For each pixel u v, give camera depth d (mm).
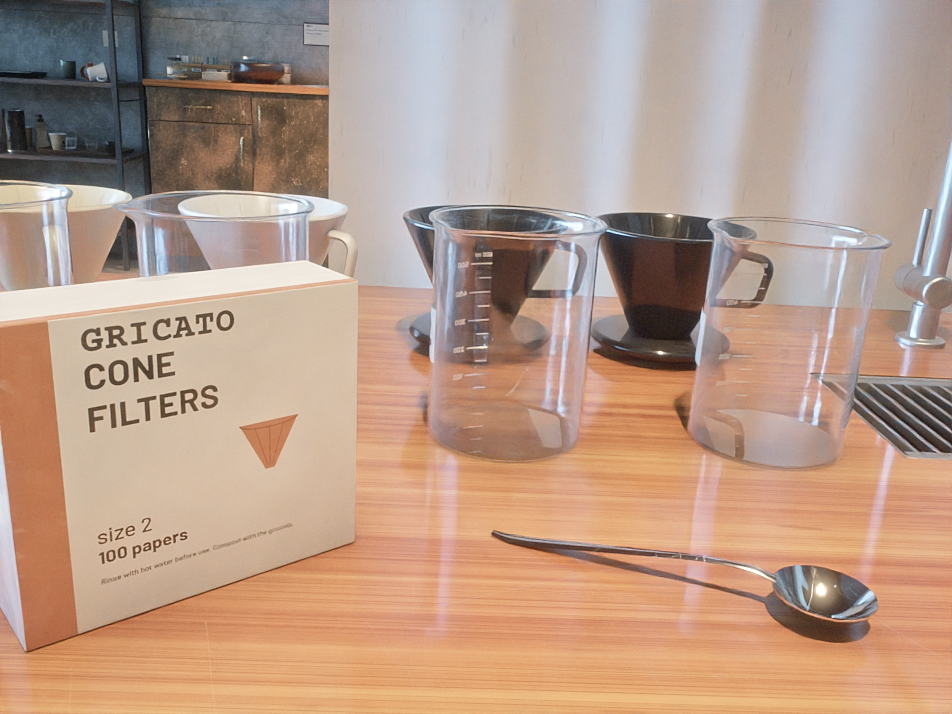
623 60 815
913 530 435
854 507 455
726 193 853
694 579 382
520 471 475
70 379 297
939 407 670
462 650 328
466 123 831
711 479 478
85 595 321
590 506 441
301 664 316
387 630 337
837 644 343
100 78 4399
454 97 824
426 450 494
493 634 338
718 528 426
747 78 821
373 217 875
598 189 855
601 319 711
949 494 475
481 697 304
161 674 307
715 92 831
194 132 4379
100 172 4871
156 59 4695
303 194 4481
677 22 809
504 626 343
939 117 847
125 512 323
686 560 397
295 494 368
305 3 4623
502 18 802
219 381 332
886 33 809
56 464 302
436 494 445
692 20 812
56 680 301
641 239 616
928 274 734
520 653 328
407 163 854
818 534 426
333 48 820
